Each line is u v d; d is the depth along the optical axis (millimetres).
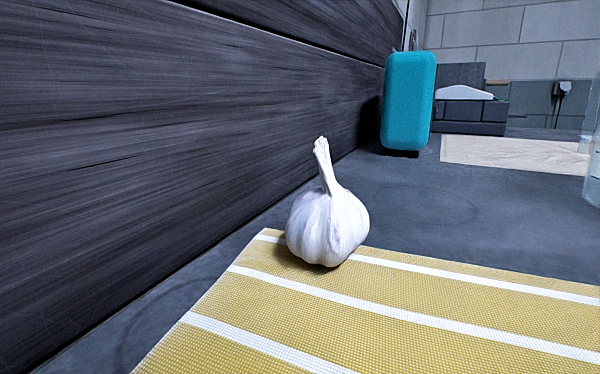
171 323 148
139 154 157
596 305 155
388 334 137
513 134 740
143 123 157
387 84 472
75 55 125
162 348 130
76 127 128
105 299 149
